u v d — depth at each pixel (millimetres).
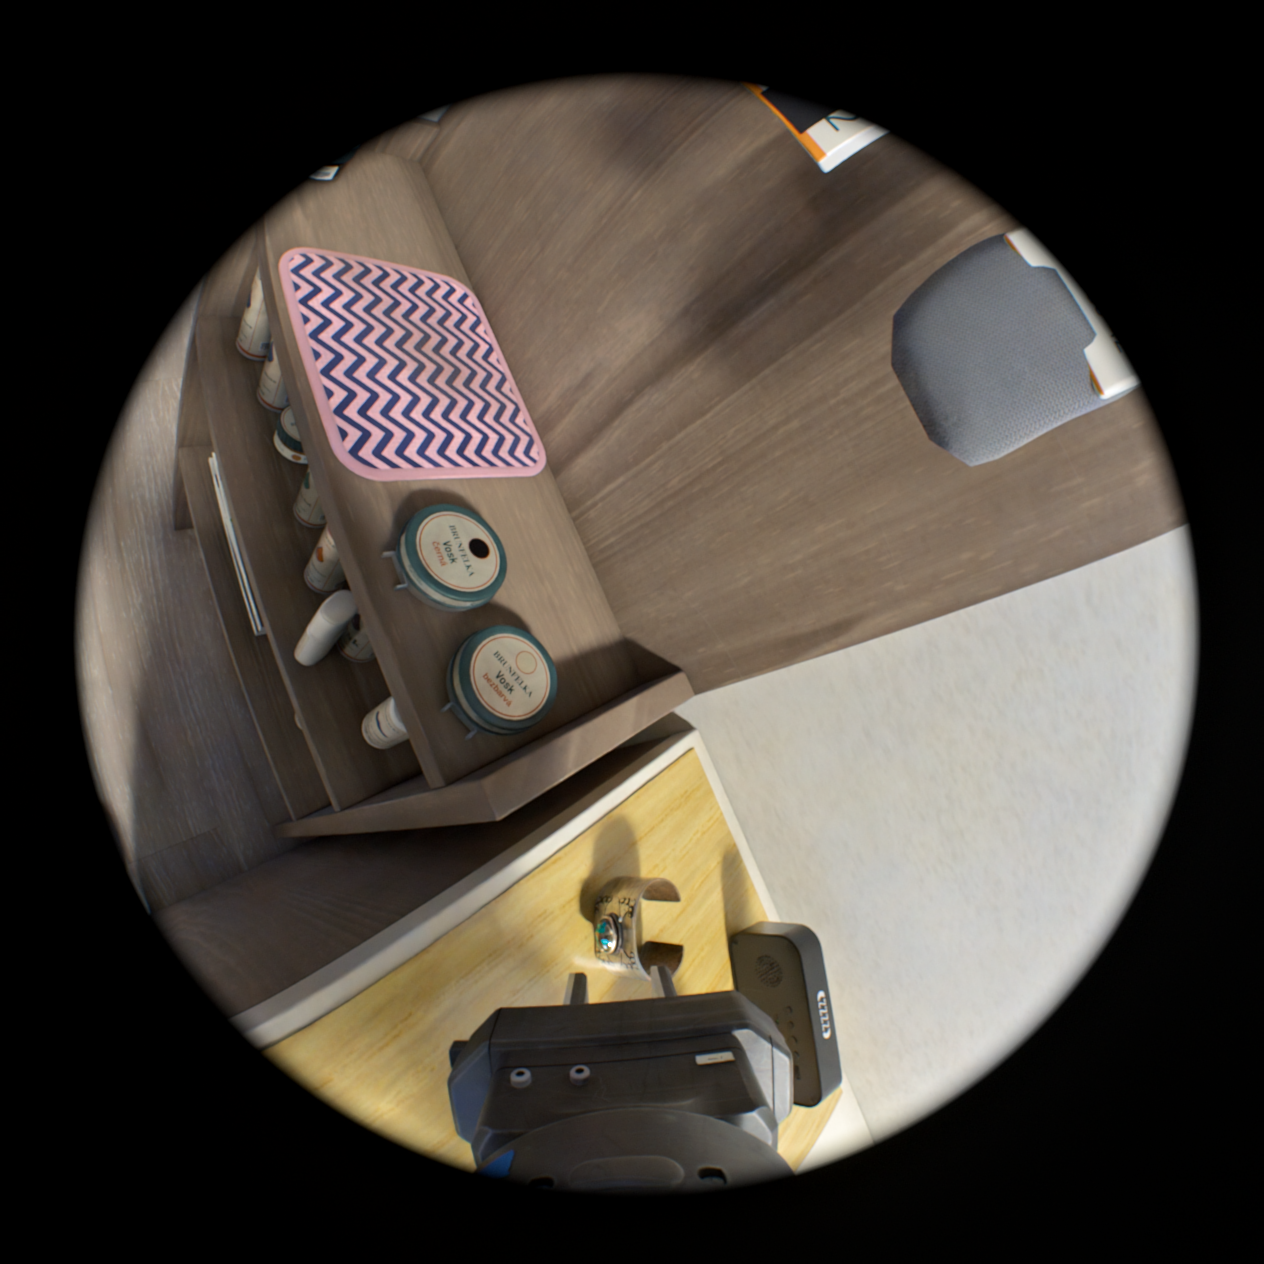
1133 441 199
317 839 870
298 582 520
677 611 402
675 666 417
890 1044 395
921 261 238
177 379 957
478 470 387
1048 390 166
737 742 425
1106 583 240
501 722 305
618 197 339
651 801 376
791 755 395
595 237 361
